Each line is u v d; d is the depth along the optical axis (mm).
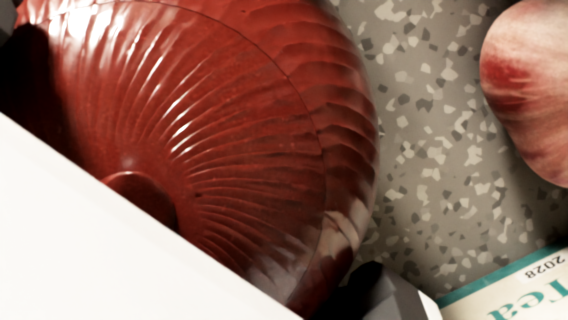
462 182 207
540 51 172
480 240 210
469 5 197
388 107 201
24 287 57
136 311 65
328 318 147
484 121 204
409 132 203
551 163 184
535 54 172
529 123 180
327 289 138
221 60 119
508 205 209
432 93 201
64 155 114
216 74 118
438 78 200
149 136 115
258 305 81
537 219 211
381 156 203
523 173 208
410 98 201
